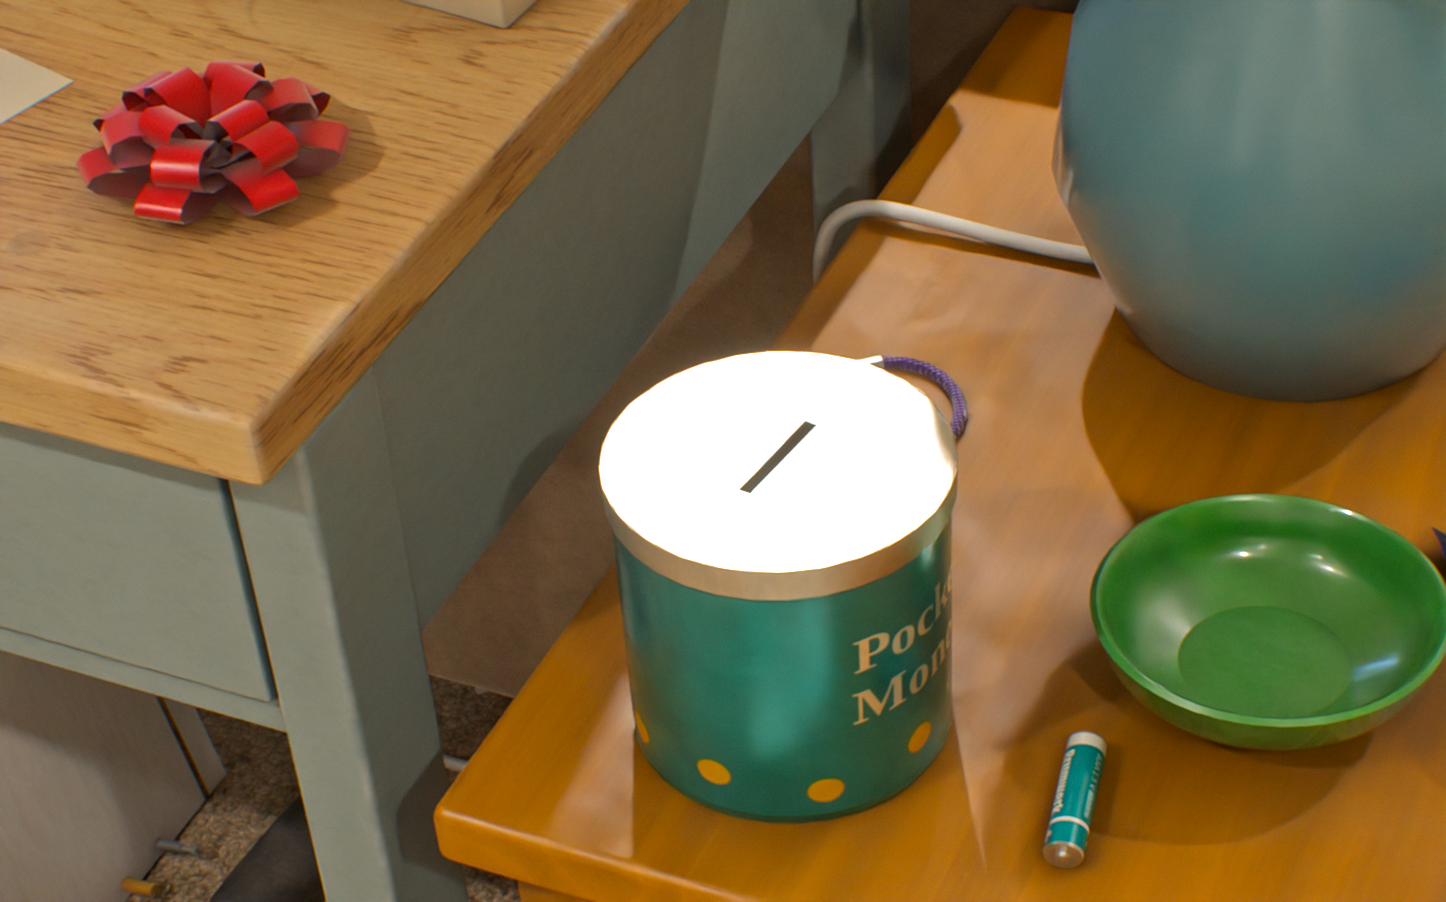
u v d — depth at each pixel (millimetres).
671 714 785
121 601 848
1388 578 832
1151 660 824
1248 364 902
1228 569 848
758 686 760
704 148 978
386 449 814
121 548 831
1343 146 833
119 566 837
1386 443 905
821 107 1069
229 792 1650
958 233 991
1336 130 832
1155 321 909
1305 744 785
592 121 892
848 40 1076
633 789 810
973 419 923
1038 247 981
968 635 850
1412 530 874
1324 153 833
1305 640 832
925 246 993
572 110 862
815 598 738
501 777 816
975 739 818
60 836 1535
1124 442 911
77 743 1539
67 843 1541
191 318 772
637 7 885
